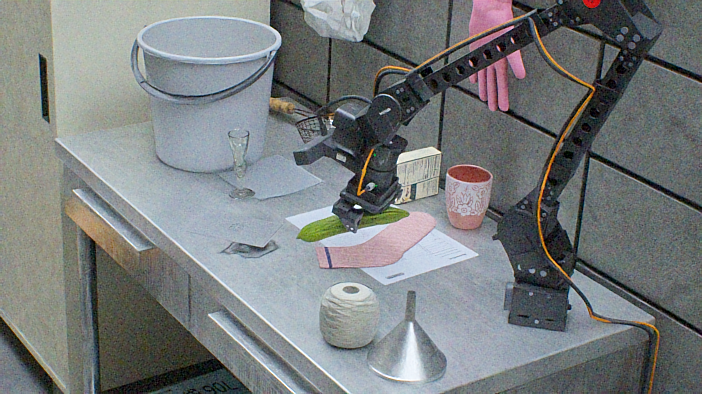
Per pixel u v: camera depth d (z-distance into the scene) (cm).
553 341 206.8
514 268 209.3
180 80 249.6
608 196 222.7
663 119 208.7
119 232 246.2
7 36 296.7
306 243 233.6
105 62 281.5
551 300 207.7
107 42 280.0
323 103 293.4
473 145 251.0
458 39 248.4
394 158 217.3
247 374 219.8
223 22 270.6
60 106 279.5
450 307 215.1
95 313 286.9
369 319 199.2
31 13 281.1
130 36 282.5
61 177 286.0
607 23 187.8
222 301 220.0
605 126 220.0
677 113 206.0
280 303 213.7
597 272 229.8
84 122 284.1
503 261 230.8
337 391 193.4
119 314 308.2
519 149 239.8
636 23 186.5
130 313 309.8
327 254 229.2
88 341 288.9
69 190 273.2
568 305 212.0
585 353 208.2
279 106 285.4
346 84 284.0
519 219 205.9
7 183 317.7
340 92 286.7
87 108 283.3
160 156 262.5
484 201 239.0
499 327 210.0
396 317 211.3
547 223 205.6
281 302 214.0
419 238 236.4
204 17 270.2
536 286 208.9
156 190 250.9
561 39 224.7
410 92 209.7
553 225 209.0
